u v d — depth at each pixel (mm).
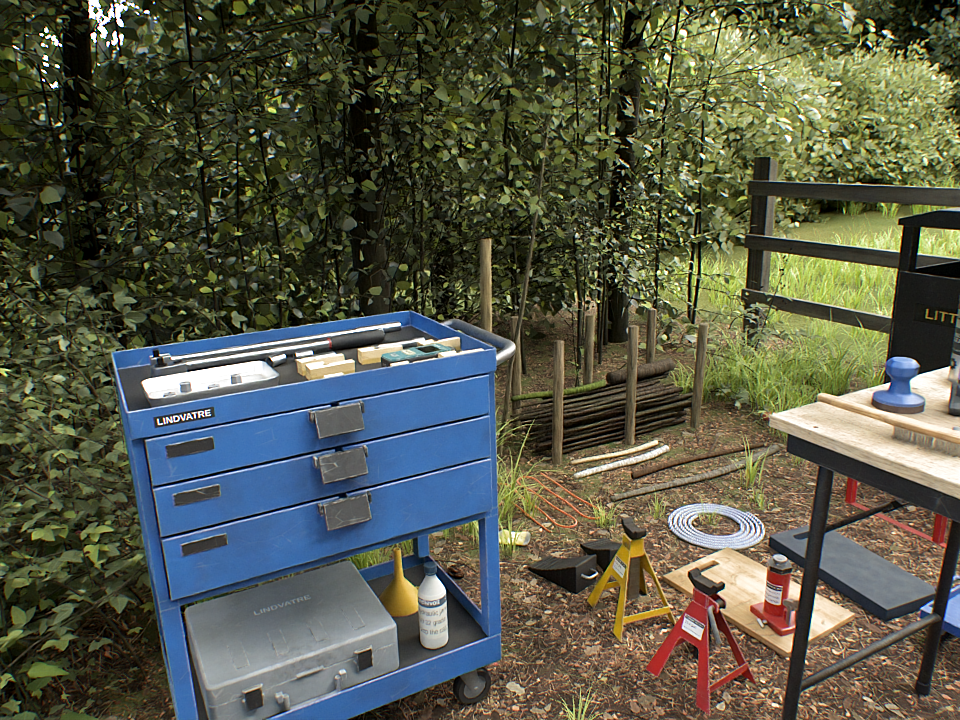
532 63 3935
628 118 4695
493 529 1716
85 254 3760
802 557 2397
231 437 1363
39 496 1953
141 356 1687
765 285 4766
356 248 3881
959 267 3388
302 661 1616
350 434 1475
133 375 1620
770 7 11703
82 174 3425
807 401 3652
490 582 1747
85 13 3429
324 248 3561
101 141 3156
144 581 1895
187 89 3971
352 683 1691
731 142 8462
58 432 2047
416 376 1515
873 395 1473
